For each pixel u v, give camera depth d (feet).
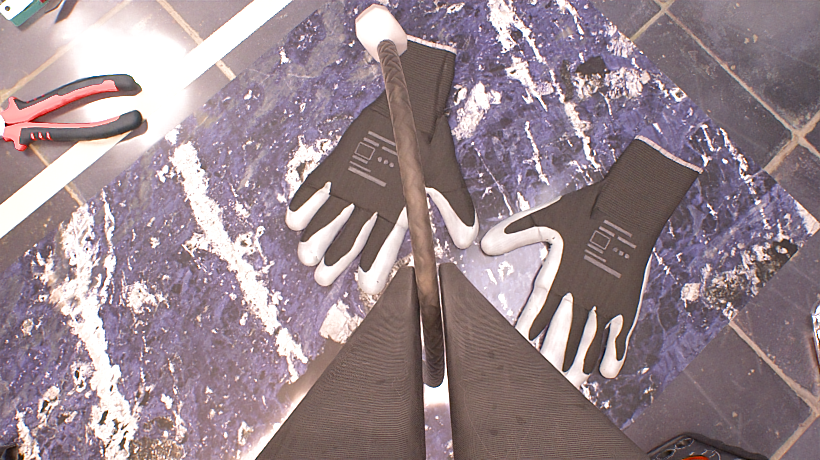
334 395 0.360
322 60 2.031
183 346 1.871
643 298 1.935
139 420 1.833
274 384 1.861
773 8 2.113
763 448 1.876
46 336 1.864
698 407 1.890
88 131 1.925
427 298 0.461
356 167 1.910
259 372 1.865
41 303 1.880
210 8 2.054
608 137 2.017
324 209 1.902
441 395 1.870
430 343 0.486
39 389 1.839
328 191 1.914
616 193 1.920
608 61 2.060
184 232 1.927
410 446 0.328
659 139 2.021
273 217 1.943
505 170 1.989
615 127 2.023
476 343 0.389
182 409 1.842
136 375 1.854
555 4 2.087
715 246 1.969
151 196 1.942
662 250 1.962
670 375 1.899
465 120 2.012
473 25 2.067
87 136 1.929
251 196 1.951
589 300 1.869
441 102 1.970
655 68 2.061
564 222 1.899
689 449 1.750
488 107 2.022
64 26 2.029
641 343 1.913
